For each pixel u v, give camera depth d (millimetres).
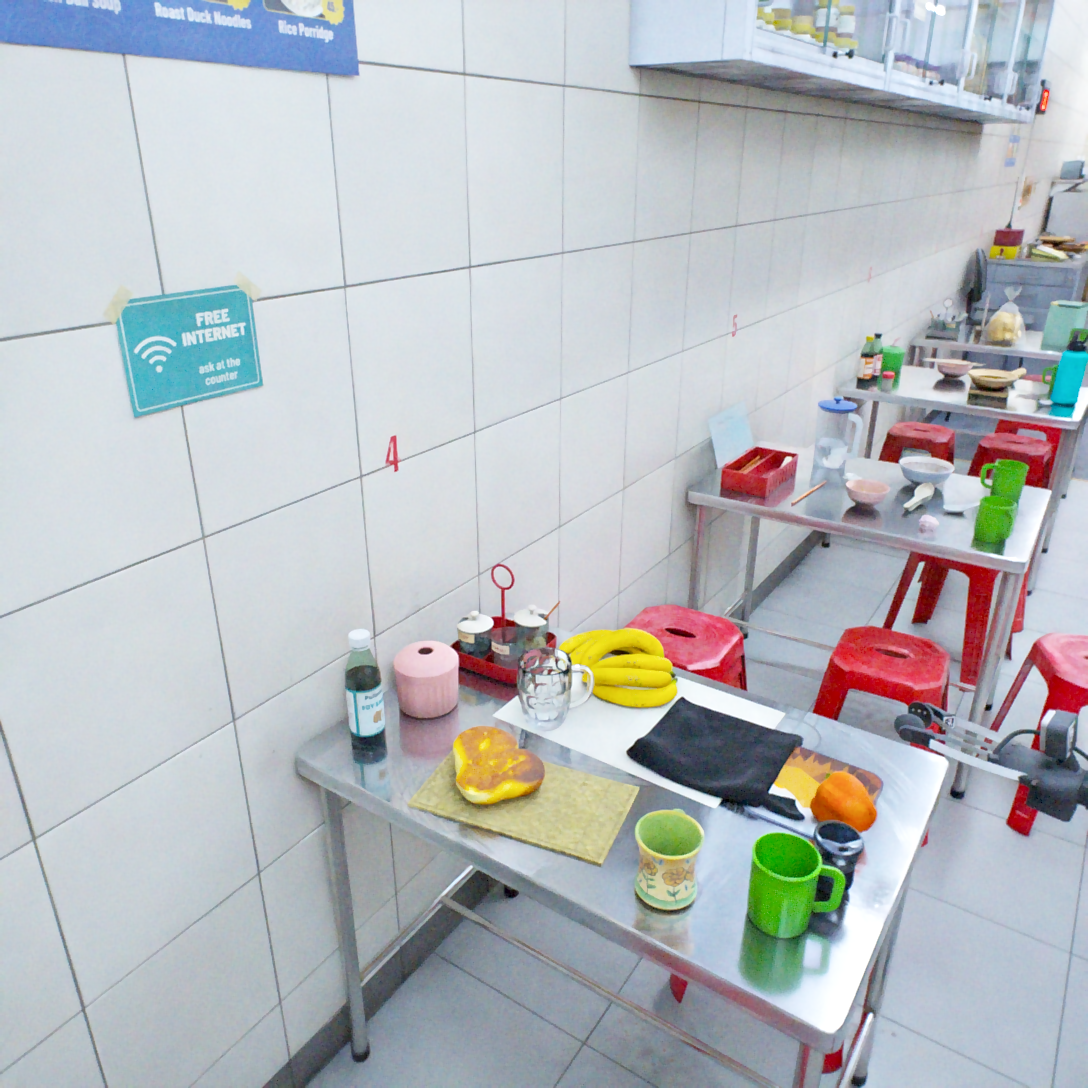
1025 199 7225
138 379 1078
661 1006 1860
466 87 1447
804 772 1394
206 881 1362
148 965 1304
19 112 905
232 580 1272
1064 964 1958
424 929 1935
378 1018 1832
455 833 1271
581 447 2035
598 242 1895
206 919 1381
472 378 1638
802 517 2402
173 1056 1388
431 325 1507
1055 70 7078
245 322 1189
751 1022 1826
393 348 1442
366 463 1450
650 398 2278
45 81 918
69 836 1144
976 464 4042
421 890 1889
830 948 1088
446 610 1733
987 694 2331
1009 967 1951
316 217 1251
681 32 1754
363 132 1287
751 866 1109
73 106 947
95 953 1219
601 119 1798
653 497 2433
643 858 1133
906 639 2381
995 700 2909
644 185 2005
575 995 1883
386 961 1838
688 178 2178
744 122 2377
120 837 1210
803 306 3140
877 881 1189
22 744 1061
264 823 1440
